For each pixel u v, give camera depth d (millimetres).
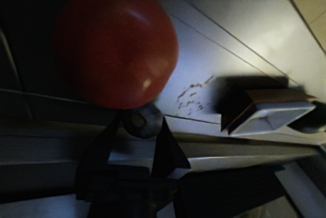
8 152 156
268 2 114
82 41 52
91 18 50
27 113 164
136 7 54
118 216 103
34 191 260
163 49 64
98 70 56
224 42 134
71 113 179
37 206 245
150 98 84
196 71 161
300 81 223
